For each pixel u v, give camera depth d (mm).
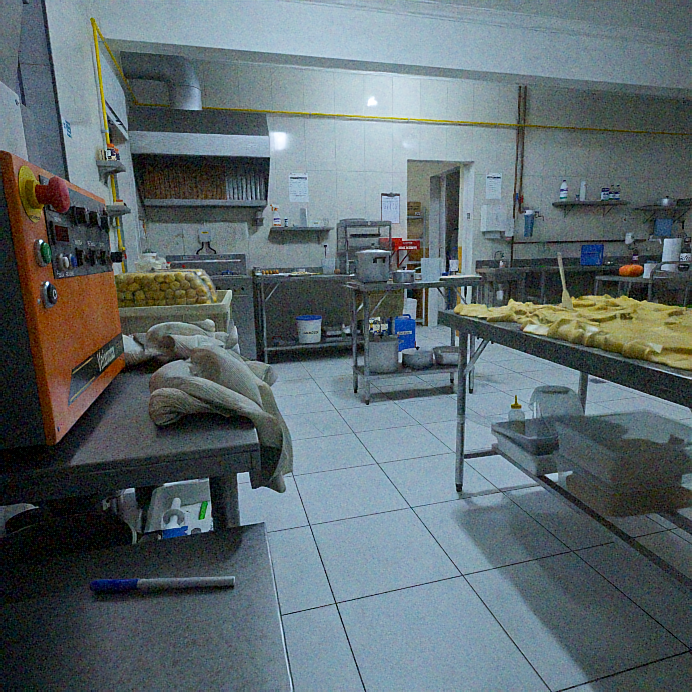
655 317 1504
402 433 2827
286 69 4665
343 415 3165
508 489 2137
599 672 1206
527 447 1844
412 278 3262
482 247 5612
